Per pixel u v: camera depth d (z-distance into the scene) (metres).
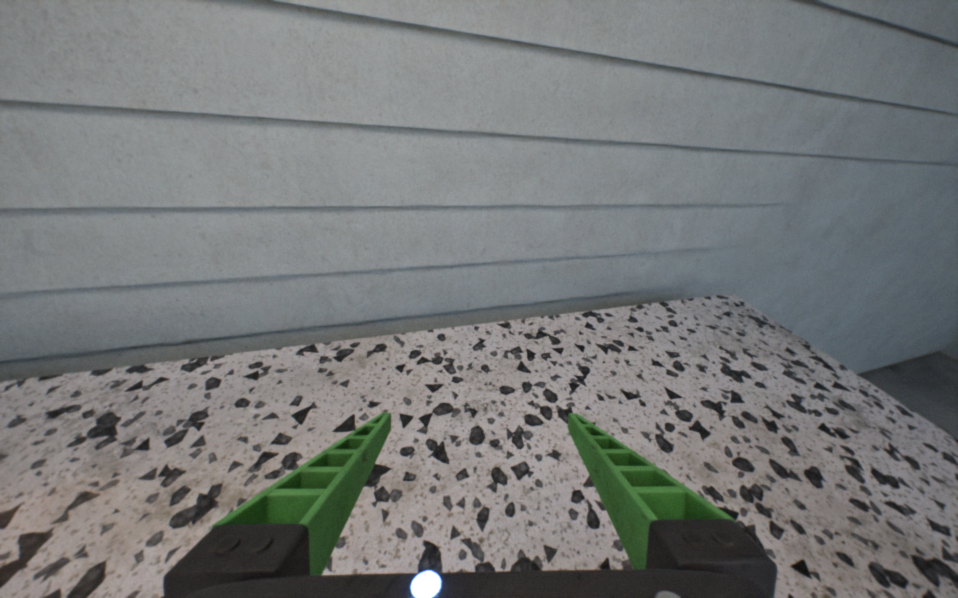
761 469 0.421
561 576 0.059
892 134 0.796
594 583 0.058
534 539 0.331
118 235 0.439
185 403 0.410
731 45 0.542
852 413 0.518
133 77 0.357
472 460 0.390
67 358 0.513
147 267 0.467
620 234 0.712
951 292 1.593
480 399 0.463
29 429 0.364
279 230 0.497
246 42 0.371
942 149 0.891
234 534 0.074
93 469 0.339
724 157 0.683
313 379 0.460
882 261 1.170
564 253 0.690
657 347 0.599
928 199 1.017
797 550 0.349
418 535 0.323
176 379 0.436
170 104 0.376
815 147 0.735
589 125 0.545
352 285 0.589
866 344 1.674
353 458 0.109
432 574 0.058
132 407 0.398
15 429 0.363
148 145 0.396
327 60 0.400
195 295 0.516
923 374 2.035
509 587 0.057
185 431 0.381
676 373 0.549
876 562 0.347
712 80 0.575
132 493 0.325
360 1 0.375
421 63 0.431
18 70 0.330
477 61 0.450
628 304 0.870
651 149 0.618
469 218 0.584
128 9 0.332
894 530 0.377
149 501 0.321
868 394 0.558
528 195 0.585
